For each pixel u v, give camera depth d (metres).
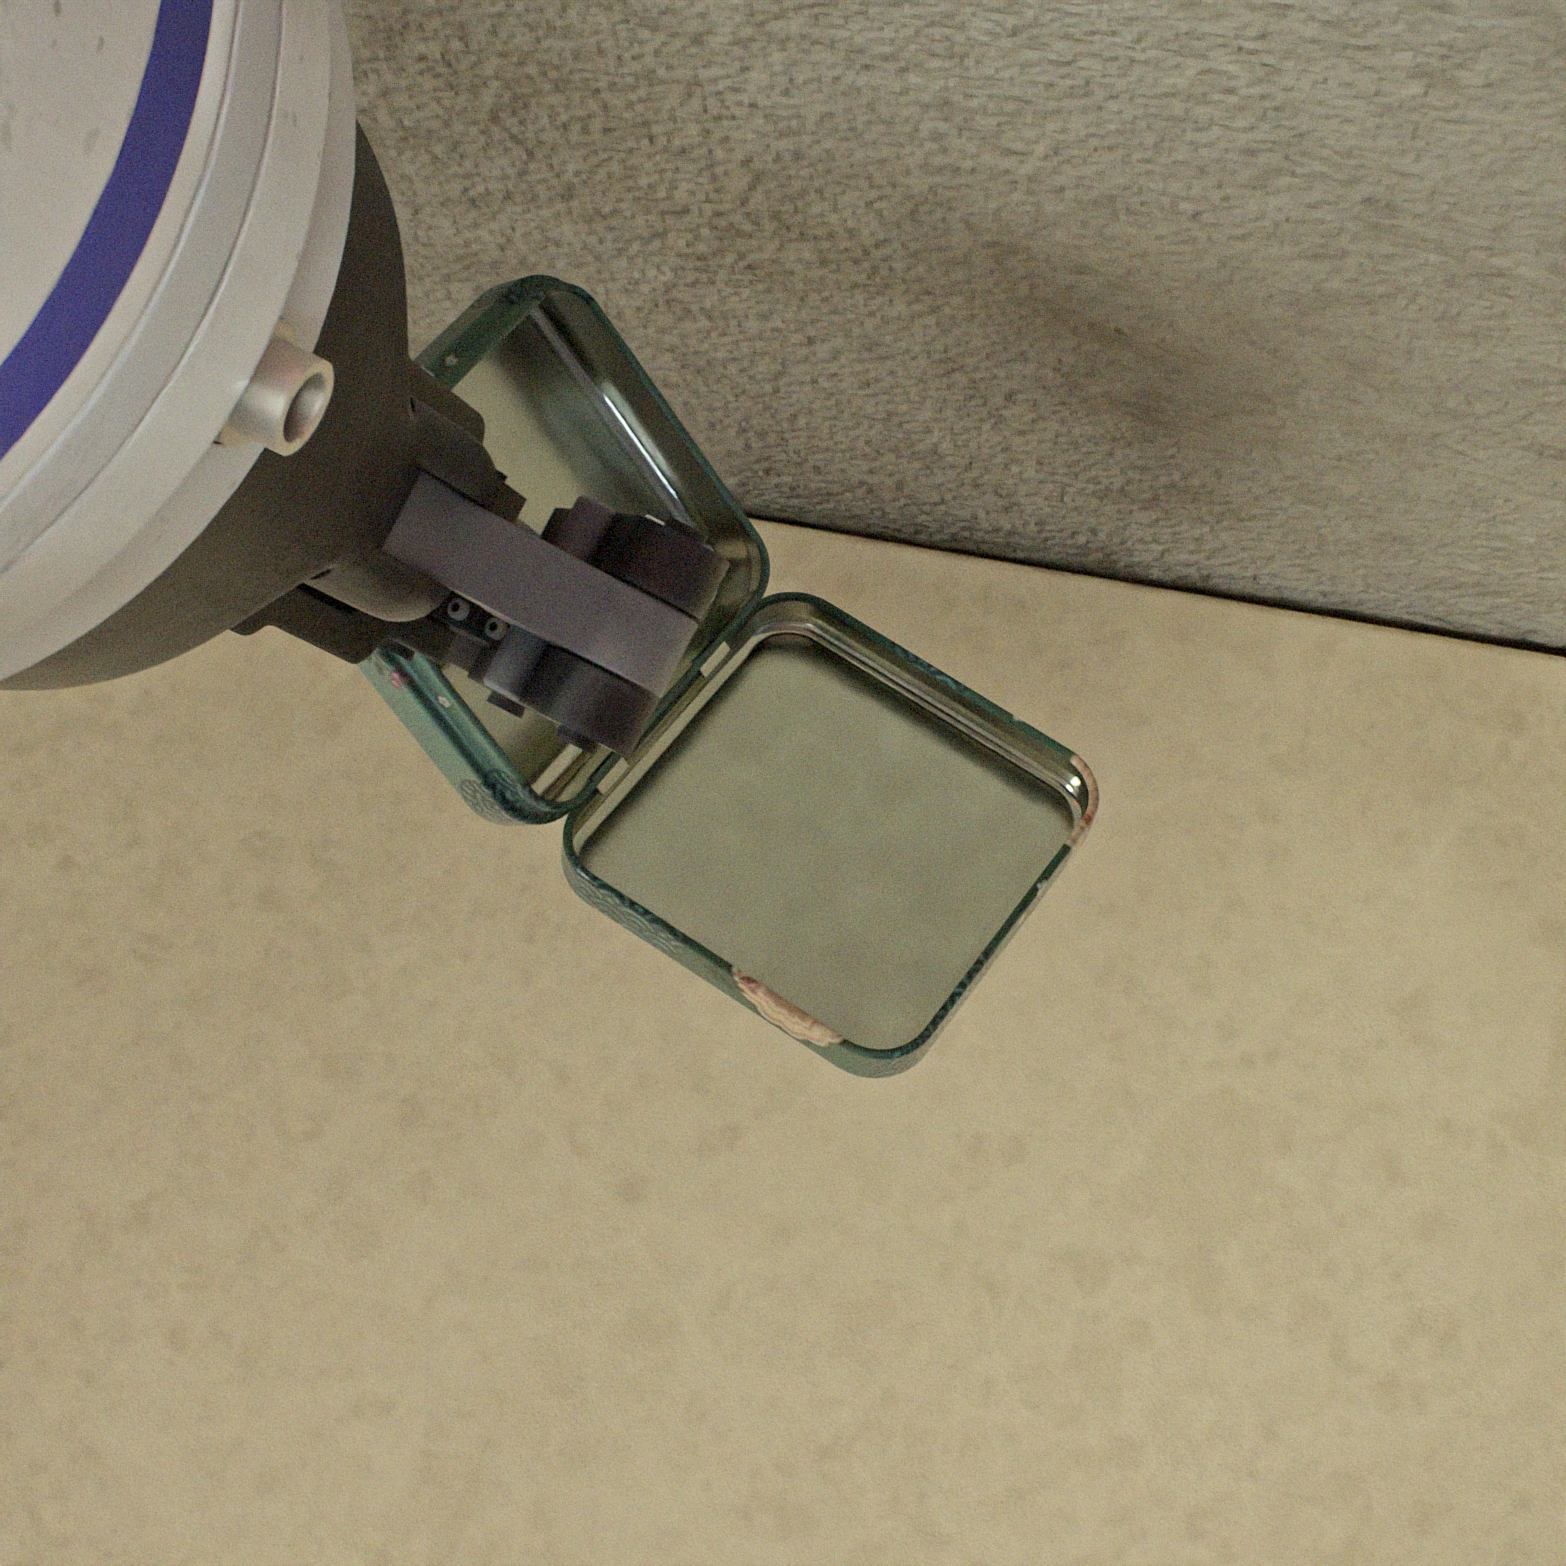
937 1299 0.501
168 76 0.179
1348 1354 0.495
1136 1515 0.487
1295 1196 0.505
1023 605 0.547
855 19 0.402
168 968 0.528
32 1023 0.525
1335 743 0.534
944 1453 0.492
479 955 0.527
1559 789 0.529
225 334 0.201
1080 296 0.461
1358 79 0.391
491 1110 0.516
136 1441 0.498
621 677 0.303
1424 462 0.489
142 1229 0.511
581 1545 0.489
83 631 0.225
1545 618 0.536
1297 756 0.534
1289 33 0.385
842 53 0.411
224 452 0.218
